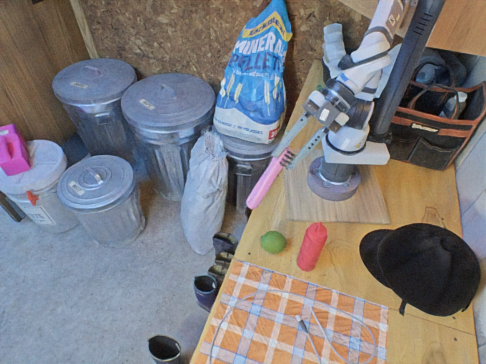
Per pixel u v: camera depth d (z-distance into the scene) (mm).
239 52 1578
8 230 1956
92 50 2095
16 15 1637
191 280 1784
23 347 1534
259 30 1529
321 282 867
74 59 2058
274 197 1057
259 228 975
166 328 1613
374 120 936
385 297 845
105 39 2022
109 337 1576
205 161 1563
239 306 815
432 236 774
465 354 759
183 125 1656
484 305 794
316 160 1095
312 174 1051
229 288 846
